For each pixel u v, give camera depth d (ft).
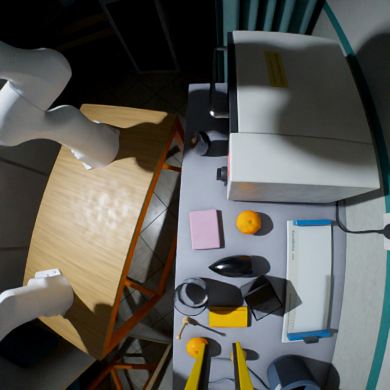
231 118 1.094
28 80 0.831
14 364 1.890
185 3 6.219
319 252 1.517
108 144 1.876
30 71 0.805
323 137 0.996
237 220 1.596
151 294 3.988
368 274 1.164
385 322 0.875
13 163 3.129
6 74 0.696
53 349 2.611
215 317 1.546
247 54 1.158
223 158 1.816
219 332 1.553
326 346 1.376
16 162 3.207
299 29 1.788
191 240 1.730
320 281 1.471
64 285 1.783
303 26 1.720
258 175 1.008
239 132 1.073
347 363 1.119
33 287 1.453
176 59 4.772
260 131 1.048
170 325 4.238
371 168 0.920
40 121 1.094
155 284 4.460
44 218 2.044
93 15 3.803
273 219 1.664
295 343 1.433
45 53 0.853
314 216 1.614
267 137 1.036
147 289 4.070
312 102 1.036
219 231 1.711
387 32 0.770
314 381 1.027
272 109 1.061
